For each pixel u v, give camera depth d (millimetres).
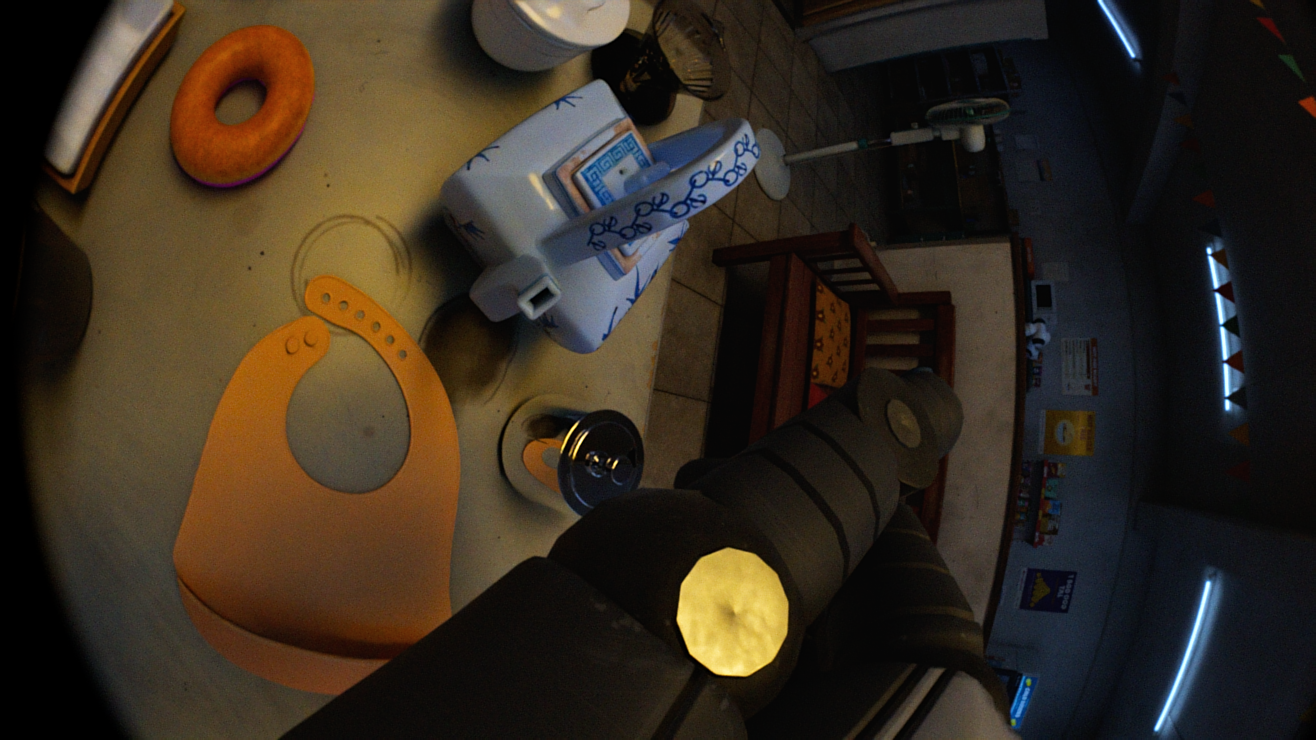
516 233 204
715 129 215
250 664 108
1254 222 1015
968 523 1549
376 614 202
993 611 1366
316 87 160
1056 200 3549
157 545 78
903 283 1946
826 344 1616
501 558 292
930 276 1870
